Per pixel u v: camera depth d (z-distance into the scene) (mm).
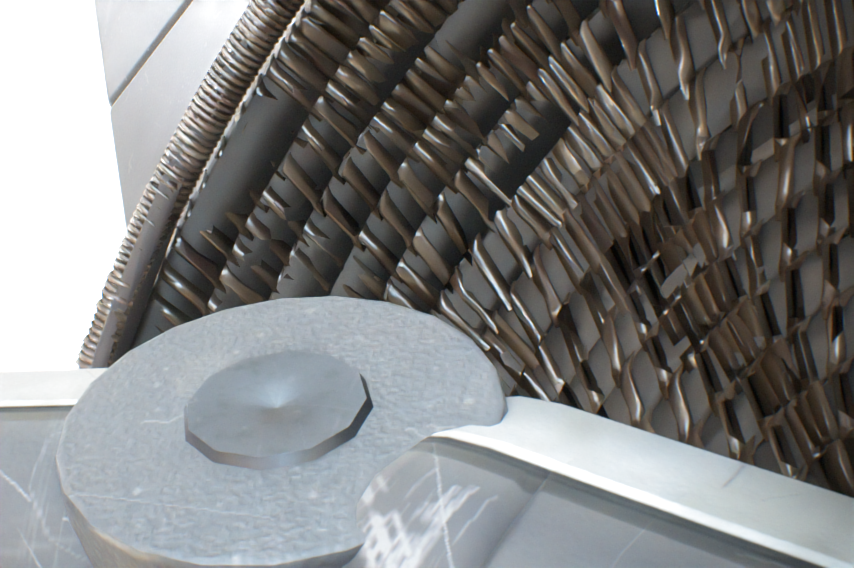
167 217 214
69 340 1673
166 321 223
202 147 212
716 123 214
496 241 237
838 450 179
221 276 225
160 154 384
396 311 66
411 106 222
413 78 219
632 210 223
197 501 55
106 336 216
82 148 1810
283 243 228
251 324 67
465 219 237
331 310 67
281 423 58
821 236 191
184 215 219
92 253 1689
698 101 215
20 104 2059
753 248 201
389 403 59
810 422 184
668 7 213
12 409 64
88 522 55
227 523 53
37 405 64
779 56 205
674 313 211
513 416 57
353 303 67
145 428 60
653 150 221
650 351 212
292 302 68
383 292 240
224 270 225
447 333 64
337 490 54
